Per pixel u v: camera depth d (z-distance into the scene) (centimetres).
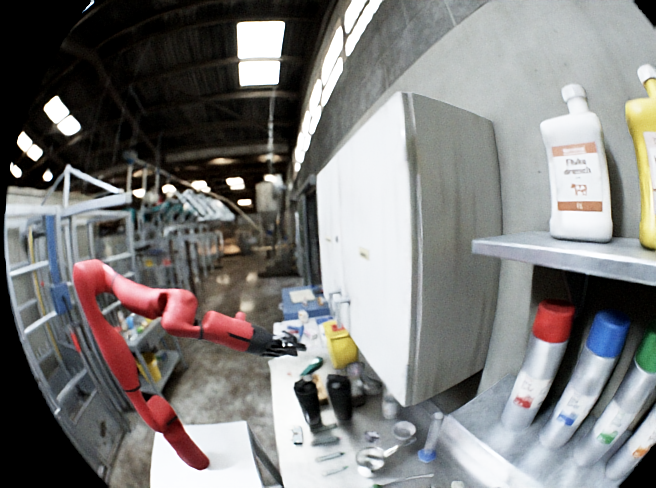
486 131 38.9
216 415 120.2
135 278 153.1
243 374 189.0
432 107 33.3
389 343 42.1
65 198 47.6
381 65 82.5
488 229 40.0
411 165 32.5
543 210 32.1
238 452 42.0
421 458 43.4
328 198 84.0
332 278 88.4
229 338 38.4
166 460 22.6
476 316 40.9
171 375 151.0
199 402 128.7
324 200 91.5
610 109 14.4
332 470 40.2
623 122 12.9
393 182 36.6
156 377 111.9
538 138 30.3
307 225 365.3
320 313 180.9
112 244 296.1
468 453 41.3
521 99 31.3
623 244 13.0
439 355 37.8
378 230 43.7
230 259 914.1
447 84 50.0
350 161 56.5
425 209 33.7
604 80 13.0
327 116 186.4
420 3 47.6
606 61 10.5
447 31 42.8
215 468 30.8
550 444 13.9
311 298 201.6
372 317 50.0
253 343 41.9
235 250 1062.7
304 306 183.4
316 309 179.4
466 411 29.9
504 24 26.4
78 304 55.9
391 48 72.2
